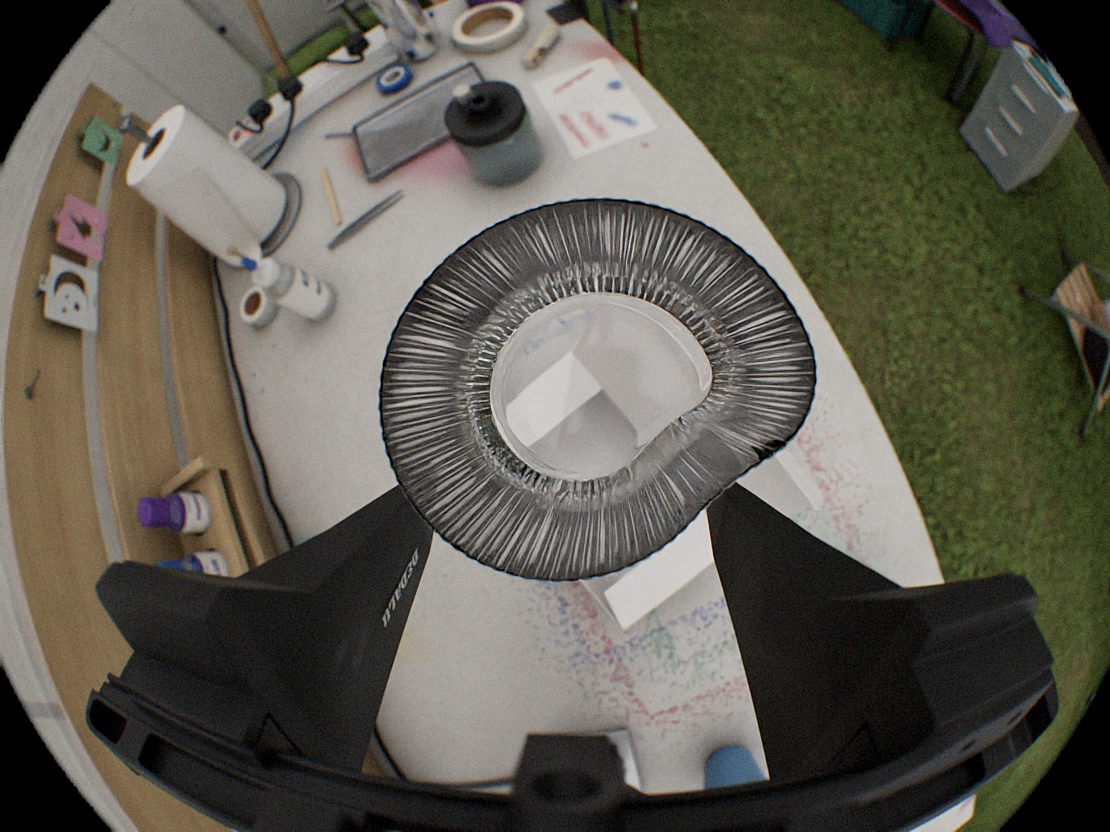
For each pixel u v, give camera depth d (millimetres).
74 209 318
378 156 580
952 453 1054
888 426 1096
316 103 610
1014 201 1063
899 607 51
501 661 466
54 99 349
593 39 551
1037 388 982
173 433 664
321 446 536
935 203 1129
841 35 1258
